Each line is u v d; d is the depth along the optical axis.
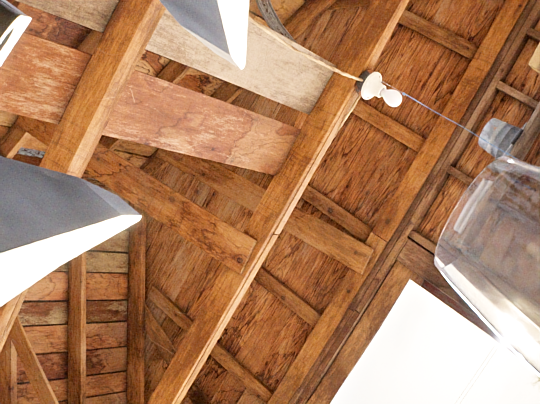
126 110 2.174
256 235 3.025
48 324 4.377
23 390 4.136
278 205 2.983
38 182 0.160
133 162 4.949
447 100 4.043
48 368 4.319
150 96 2.218
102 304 4.764
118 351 4.864
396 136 4.148
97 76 1.931
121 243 4.960
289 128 2.891
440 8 4.116
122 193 3.419
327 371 4.198
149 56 4.119
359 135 4.320
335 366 4.174
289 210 3.002
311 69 2.785
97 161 3.527
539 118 3.519
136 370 4.867
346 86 2.871
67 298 4.500
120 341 4.888
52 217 0.146
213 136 2.558
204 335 3.117
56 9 1.791
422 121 4.113
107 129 2.157
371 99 4.302
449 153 3.919
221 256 3.086
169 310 4.907
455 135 3.907
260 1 2.892
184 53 2.231
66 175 0.175
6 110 1.842
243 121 2.641
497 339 3.787
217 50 0.178
